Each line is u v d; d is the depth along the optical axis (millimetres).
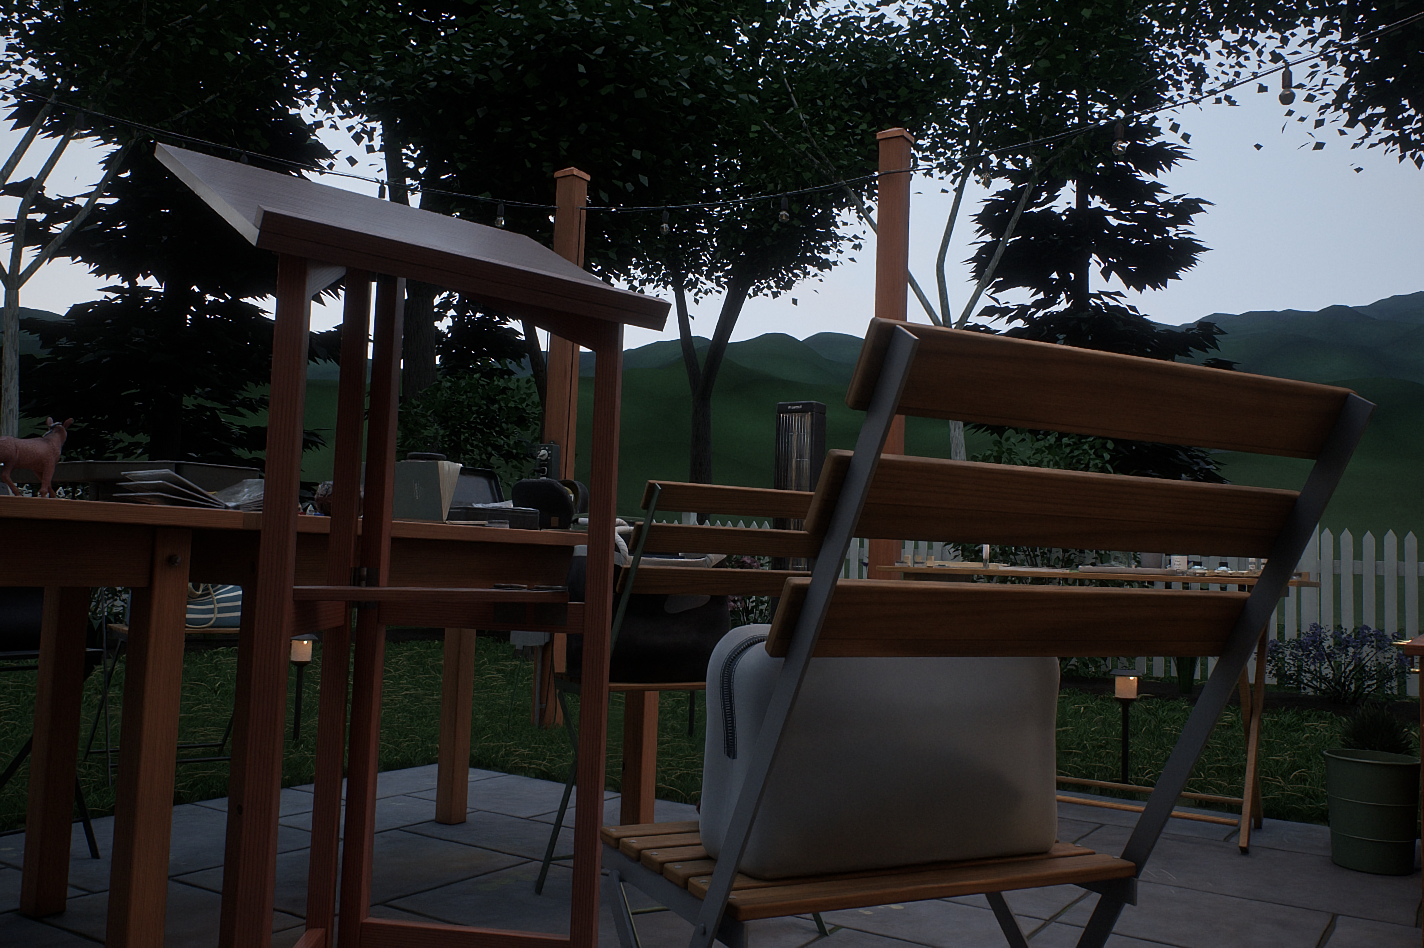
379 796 3384
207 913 2245
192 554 2028
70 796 2237
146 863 1733
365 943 1559
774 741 777
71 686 2241
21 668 2505
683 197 8523
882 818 915
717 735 956
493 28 7113
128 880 1719
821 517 733
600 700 1532
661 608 2405
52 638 2227
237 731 1910
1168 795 988
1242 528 893
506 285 1426
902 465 739
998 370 734
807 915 2378
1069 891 2632
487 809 3260
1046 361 746
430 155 7423
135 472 1926
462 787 3085
